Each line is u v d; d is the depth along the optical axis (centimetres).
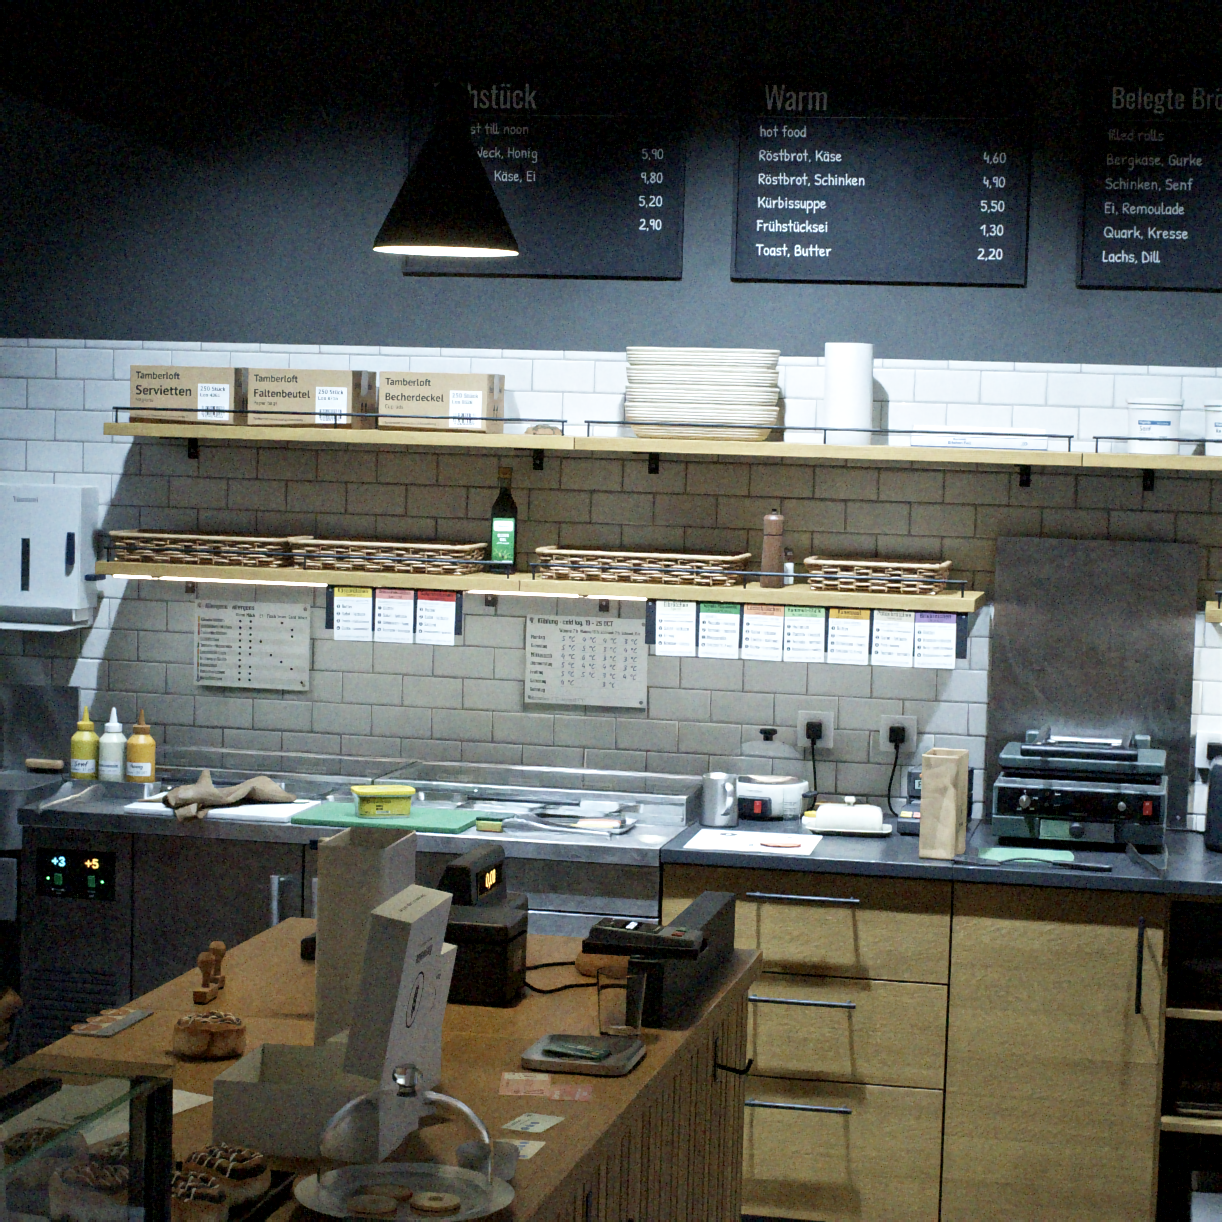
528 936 488.3
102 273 696.8
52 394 701.7
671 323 667.4
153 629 700.3
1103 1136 588.5
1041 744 607.6
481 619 682.2
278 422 667.3
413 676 687.0
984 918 590.7
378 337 682.9
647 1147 401.7
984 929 590.9
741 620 639.7
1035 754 606.9
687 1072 430.9
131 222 694.3
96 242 696.6
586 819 629.4
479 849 472.5
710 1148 453.9
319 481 688.7
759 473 665.4
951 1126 595.2
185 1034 391.5
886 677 662.3
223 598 695.8
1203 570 645.2
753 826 637.1
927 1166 596.8
